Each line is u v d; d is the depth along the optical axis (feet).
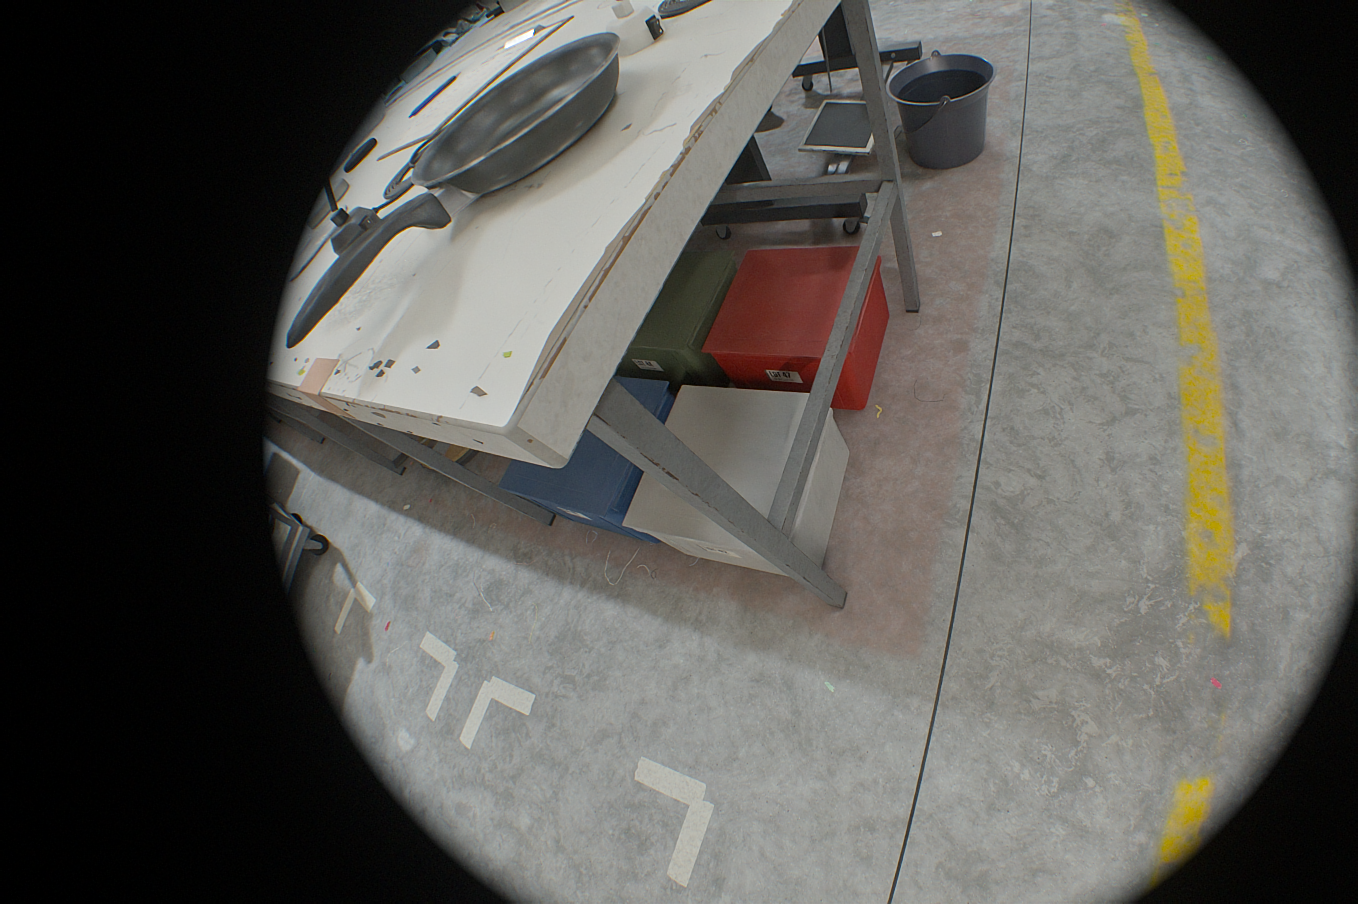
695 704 2.875
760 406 2.964
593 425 1.059
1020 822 2.160
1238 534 2.480
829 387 2.266
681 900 2.343
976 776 2.317
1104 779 2.145
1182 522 2.605
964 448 3.202
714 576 3.253
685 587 3.272
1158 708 2.221
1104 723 2.266
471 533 4.079
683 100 1.070
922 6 6.918
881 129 2.602
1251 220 3.419
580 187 0.991
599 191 0.951
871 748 2.514
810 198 4.321
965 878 2.099
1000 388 3.341
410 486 4.660
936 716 2.507
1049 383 3.256
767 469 2.731
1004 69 5.349
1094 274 3.581
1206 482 2.664
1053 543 2.765
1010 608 2.665
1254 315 3.050
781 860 2.346
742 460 2.808
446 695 3.359
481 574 3.824
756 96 1.129
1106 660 2.402
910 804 2.333
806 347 3.102
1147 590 2.500
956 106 4.032
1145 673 2.316
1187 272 3.363
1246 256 3.283
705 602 3.181
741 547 2.550
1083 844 2.029
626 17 1.353
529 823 2.741
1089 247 3.718
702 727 2.797
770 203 4.413
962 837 2.196
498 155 0.981
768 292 3.444
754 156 4.009
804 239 4.702
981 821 2.210
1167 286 3.355
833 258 3.429
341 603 4.182
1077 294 3.537
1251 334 2.995
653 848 2.518
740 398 3.048
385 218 0.955
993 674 2.530
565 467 3.176
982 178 4.451
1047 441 3.068
